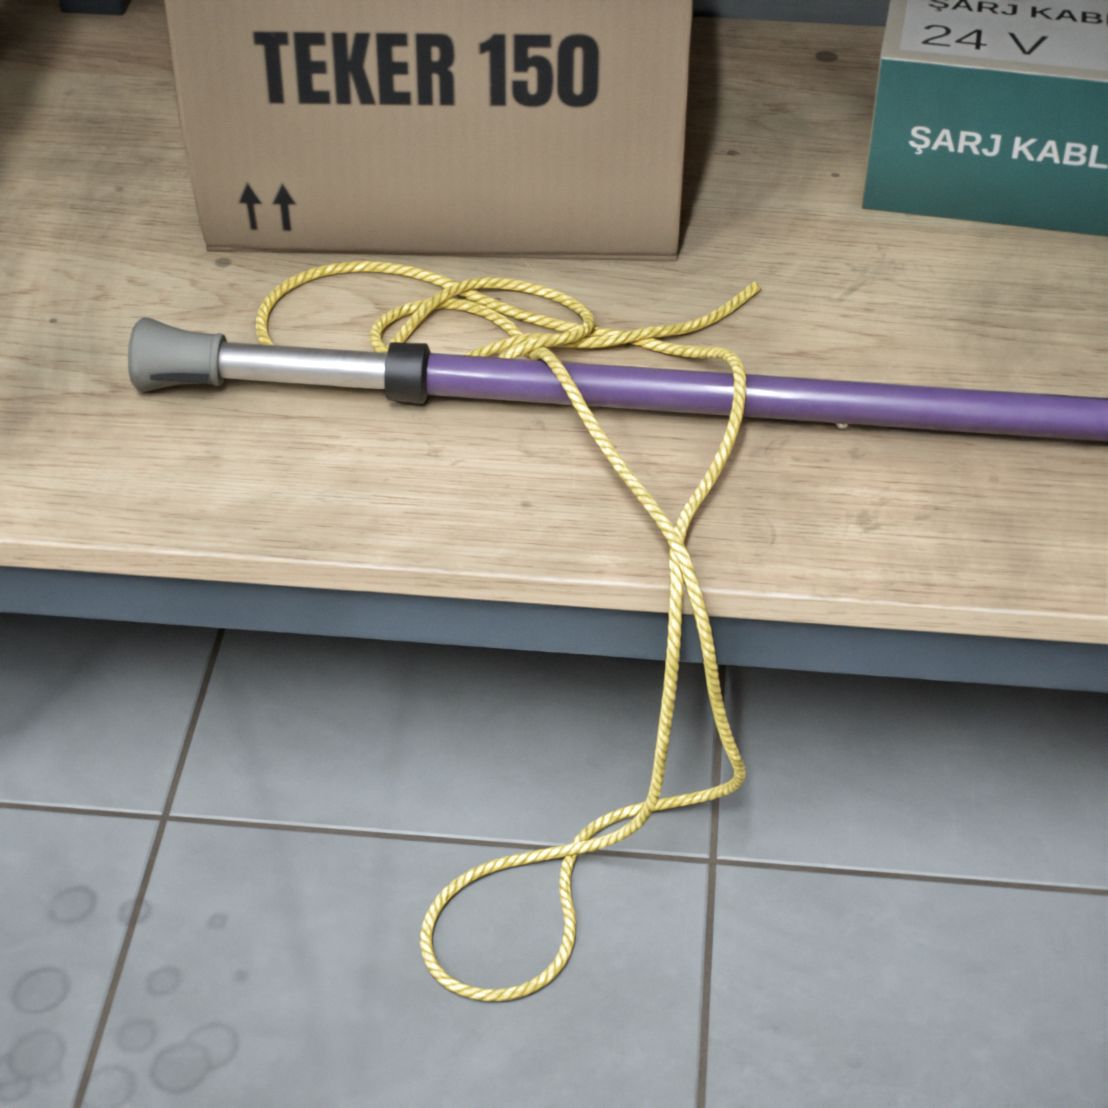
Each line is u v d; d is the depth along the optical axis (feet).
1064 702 4.034
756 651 3.419
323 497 3.465
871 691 4.053
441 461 3.536
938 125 3.967
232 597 3.454
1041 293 3.910
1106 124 3.897
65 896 3.671
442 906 3.641
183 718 3.989
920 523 3.426
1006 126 3.940
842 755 3.929
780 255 3.998
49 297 3.882
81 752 3.923
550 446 3.568
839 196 4.152
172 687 4.050
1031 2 4.062
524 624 3.430
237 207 3.913
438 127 3.787
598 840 3.679
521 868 3.723
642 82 3.727
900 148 4.015
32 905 3.656
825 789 3.866
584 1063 3.423
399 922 3.633
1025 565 3.352
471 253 3.980
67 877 3.703
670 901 3.671
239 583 3.431
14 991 3.522
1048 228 4.063
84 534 3.394
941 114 3.951
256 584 3.429
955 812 3.827
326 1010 3.497
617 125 3.783
